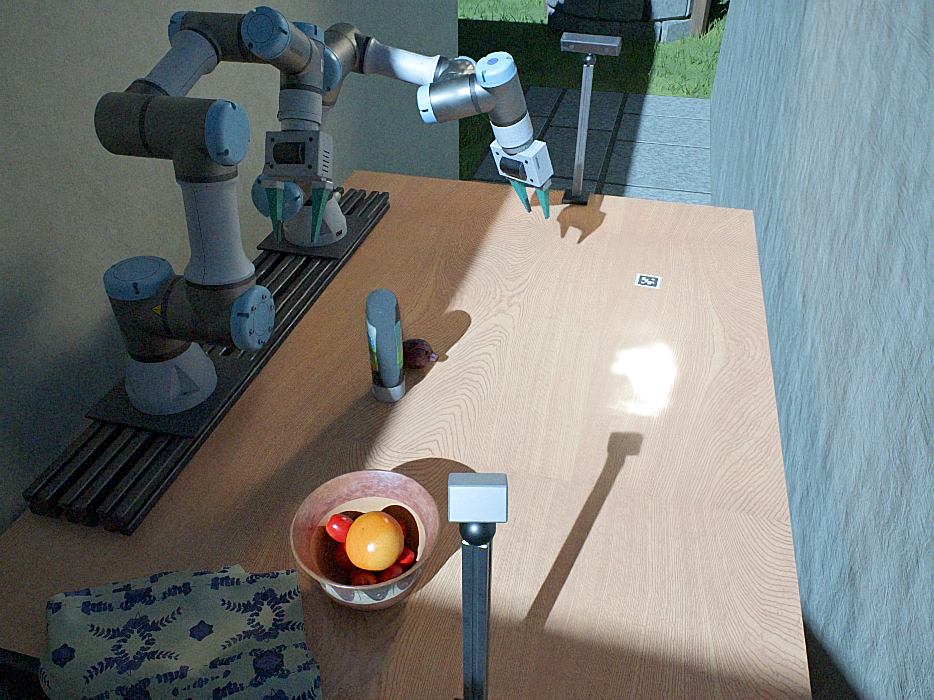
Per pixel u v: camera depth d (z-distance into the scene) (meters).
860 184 1.071
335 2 1.977
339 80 1.161
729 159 2.944
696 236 1.582
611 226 1.623
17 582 0.881
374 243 1.567
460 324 1.318
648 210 1.687
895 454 0.784
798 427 1.206
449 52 3.073
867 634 0.783
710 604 0.850
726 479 1.009
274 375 1.202
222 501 0.983
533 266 1.483
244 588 0.858
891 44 1.027
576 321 1.323
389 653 0.804
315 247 1.458
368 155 2.373
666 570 0.889
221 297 0.934
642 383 1.179
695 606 0.848
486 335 1.289
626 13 5.667
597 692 0.766
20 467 1.157
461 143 3.987
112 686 0.766
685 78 4.960
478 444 1.068
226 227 0.913
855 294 1.012
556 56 5.433
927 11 0.902
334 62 1.133
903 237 0.862
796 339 1.317
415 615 0.841
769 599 0.855
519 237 1.585
